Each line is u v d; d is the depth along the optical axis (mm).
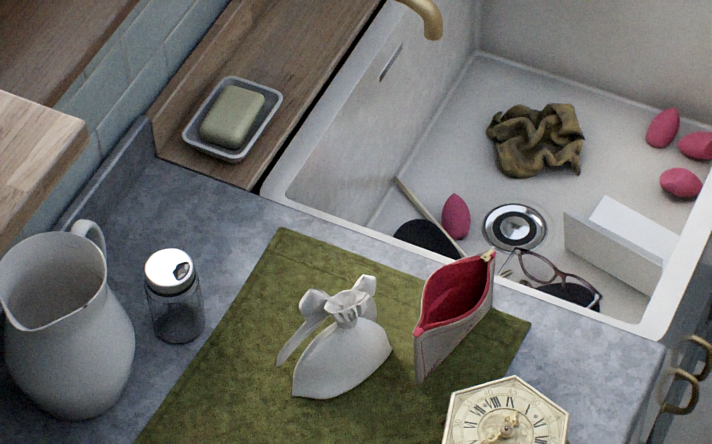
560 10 2364
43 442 1690
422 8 1887
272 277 1834
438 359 1734
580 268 2240
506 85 2455
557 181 2337
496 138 2389
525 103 2432
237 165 1944
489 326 1791
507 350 1771
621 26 2334
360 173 2183
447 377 1749
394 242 1889
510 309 1810
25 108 1323
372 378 1749
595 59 2404
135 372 1762
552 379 1752
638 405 1732
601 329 1792
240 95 1970
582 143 2345
